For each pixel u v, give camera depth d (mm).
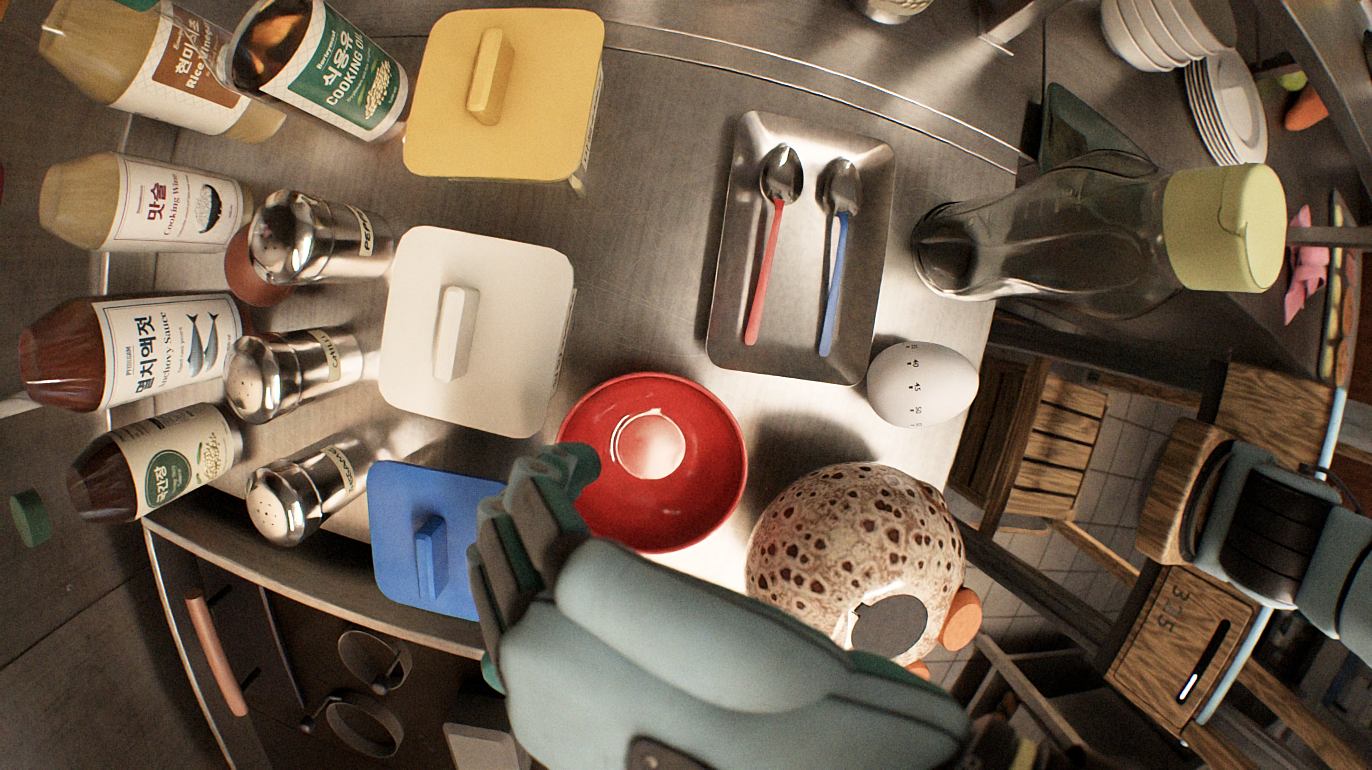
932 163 300
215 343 251
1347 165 292
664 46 275
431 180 286
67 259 179
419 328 223
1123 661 439
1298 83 228
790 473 342
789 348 321
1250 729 246
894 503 238
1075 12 268
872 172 294
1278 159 296
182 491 246
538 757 104
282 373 219
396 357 225
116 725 209
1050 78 284
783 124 279
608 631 89
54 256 165
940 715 70
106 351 154
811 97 287
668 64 279
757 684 78
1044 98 289
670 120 288
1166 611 401
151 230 182
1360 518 135
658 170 295
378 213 288
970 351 330
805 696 75
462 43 192
